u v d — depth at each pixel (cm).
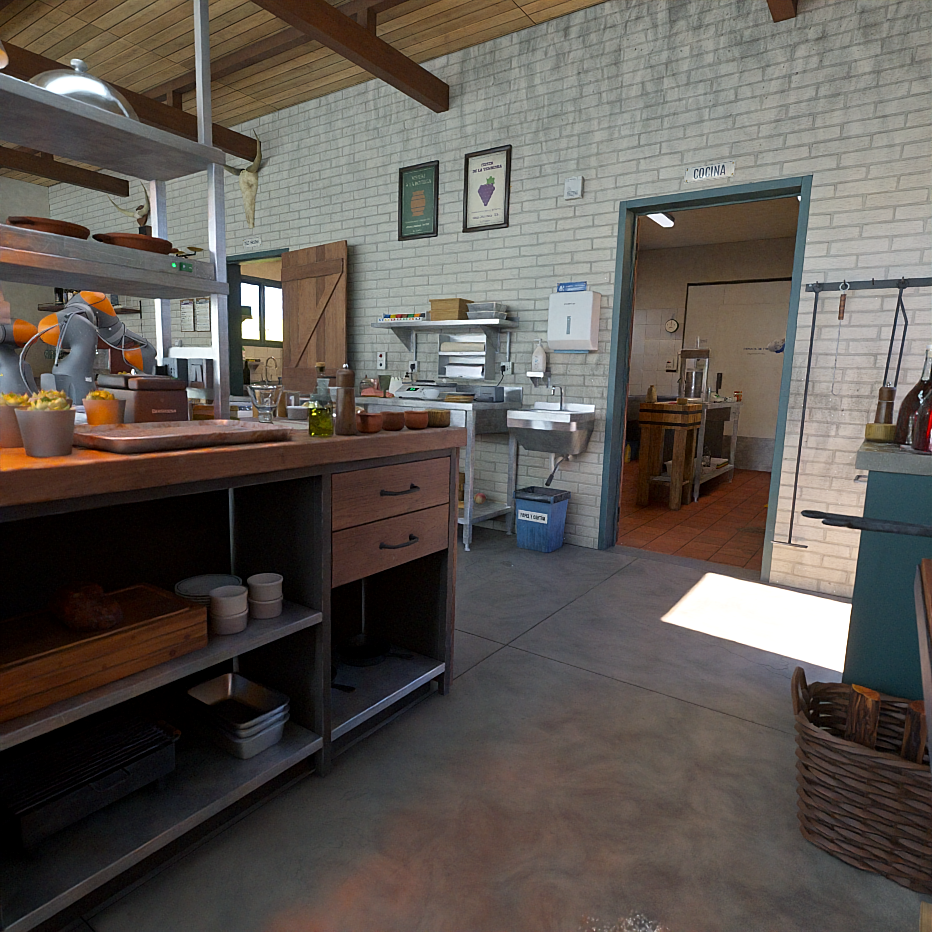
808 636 264.6
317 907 123.3
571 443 364.4
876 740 155.6
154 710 161.7
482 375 425.5
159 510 156.8
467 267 424.0
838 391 307.5
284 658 168.3
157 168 160.8
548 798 157.3
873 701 140.4
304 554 159.0
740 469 780.5
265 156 528.3
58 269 128.2
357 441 154.9
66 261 129.2
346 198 480.7
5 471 93.6
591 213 370.1
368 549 167.1
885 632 159.7
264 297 777.6
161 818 129.7
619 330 369.4
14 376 339.3
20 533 131.9
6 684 103.0
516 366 410.2
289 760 151.7
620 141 355.8
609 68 355.3
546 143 381.9
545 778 165.2
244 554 173.8
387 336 471.2
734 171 323.5
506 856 137.9
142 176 168.0
